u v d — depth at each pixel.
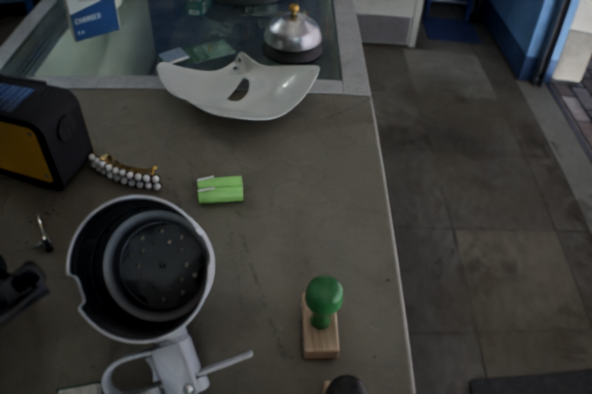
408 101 2.187
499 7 2.582
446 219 1.711
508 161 1.939
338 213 0.476
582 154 1.998
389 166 1.886
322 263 0.435
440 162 1.914
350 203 0.486
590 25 2.121
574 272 1.564
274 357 0.373
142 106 0.582
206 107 0.538
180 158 0.521
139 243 0.395
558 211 1.757
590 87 2.395
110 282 0.373
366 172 0.517
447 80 2.328
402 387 0.358
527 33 2.256
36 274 0.212
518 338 1.393
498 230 1.683
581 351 1.358
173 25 1.374
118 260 0.390
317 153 0.534
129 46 1.193
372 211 0.480
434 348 1.371
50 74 0.763
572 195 1.820
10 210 0.462
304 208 0.479
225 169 0.512
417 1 2.341
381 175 0.515
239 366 0.367
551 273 1.560
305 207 0.480
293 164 0.521
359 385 0.294
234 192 0.472
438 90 2.263
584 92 2.353
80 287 0.327
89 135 0.543
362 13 2.401
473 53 2.531
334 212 0.477
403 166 1.889
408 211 1.731
